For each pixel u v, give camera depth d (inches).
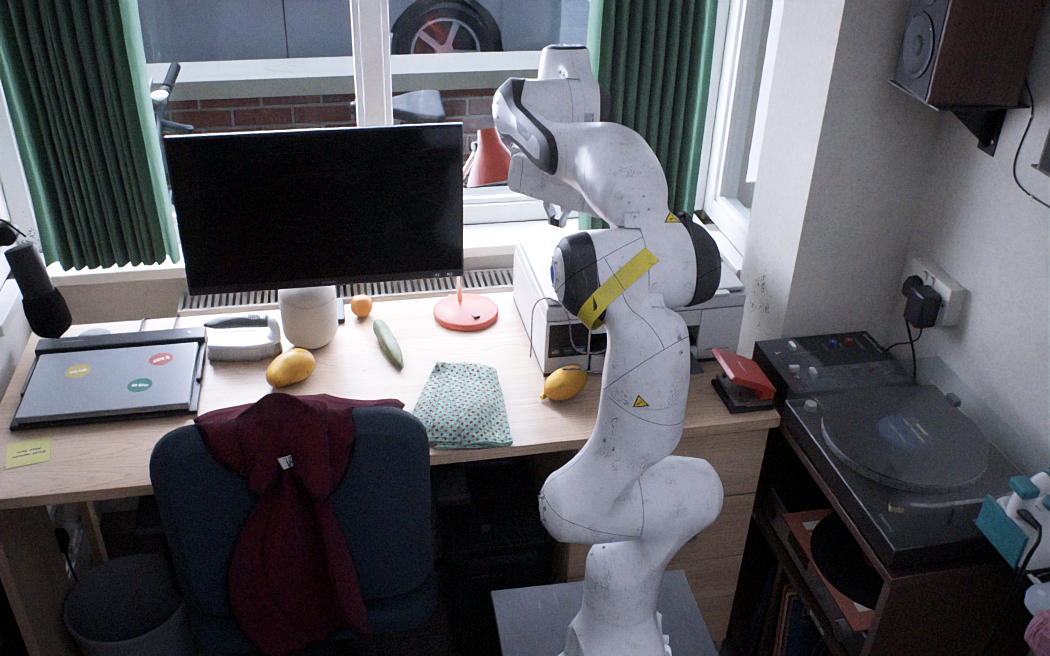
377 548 63.98
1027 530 52.79
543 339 76.84
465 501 70.19
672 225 47.16
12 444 68.87
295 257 72.72
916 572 61.45
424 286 94.06
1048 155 53.83
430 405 72.99
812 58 74.01
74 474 66.33
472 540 78.98
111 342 78.40
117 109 76.65
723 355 75.51
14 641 73.67
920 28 65.09
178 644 81.18
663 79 85.60
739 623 90.05
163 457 55.90
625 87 85.26
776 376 77.56
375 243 73.47
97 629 84.76
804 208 77.36
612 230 47.07
